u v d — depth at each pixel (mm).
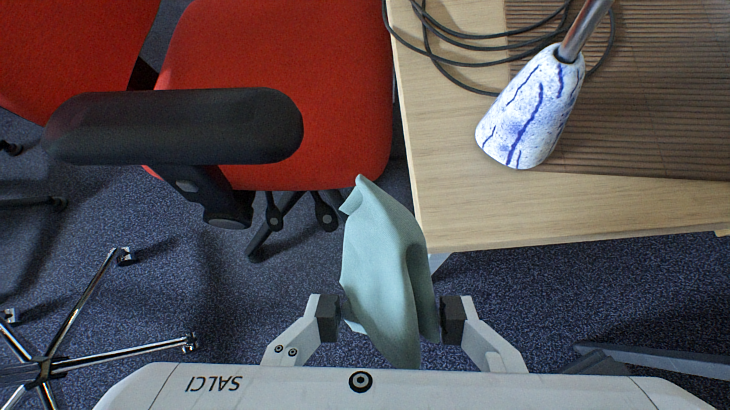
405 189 1022
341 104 510
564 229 209
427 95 259
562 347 819
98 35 448
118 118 271
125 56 506
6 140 1243
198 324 917
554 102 174
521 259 910
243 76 546
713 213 205
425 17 293
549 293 870
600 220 209
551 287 875
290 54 557
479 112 249
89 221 1075
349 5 593
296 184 487
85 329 939
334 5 593
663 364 547
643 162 218
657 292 849
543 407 92
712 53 247
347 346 862
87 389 876
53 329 947
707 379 768
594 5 135
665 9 267
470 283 897
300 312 906
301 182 483
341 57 550
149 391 103
